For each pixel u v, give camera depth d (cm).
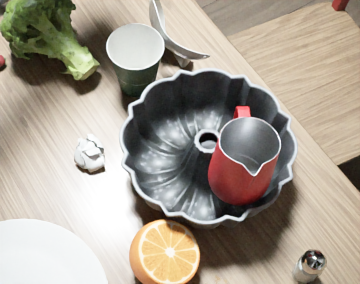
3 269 87.5
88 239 90.7
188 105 99.6
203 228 86.8
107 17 110.4
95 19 110.1
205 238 91.3
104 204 93.4
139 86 98.4
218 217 91.7
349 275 89.3
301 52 144.2
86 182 95.0
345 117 136.2
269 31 146.9
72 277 87.2
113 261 89.3
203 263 89.5
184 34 109.1
